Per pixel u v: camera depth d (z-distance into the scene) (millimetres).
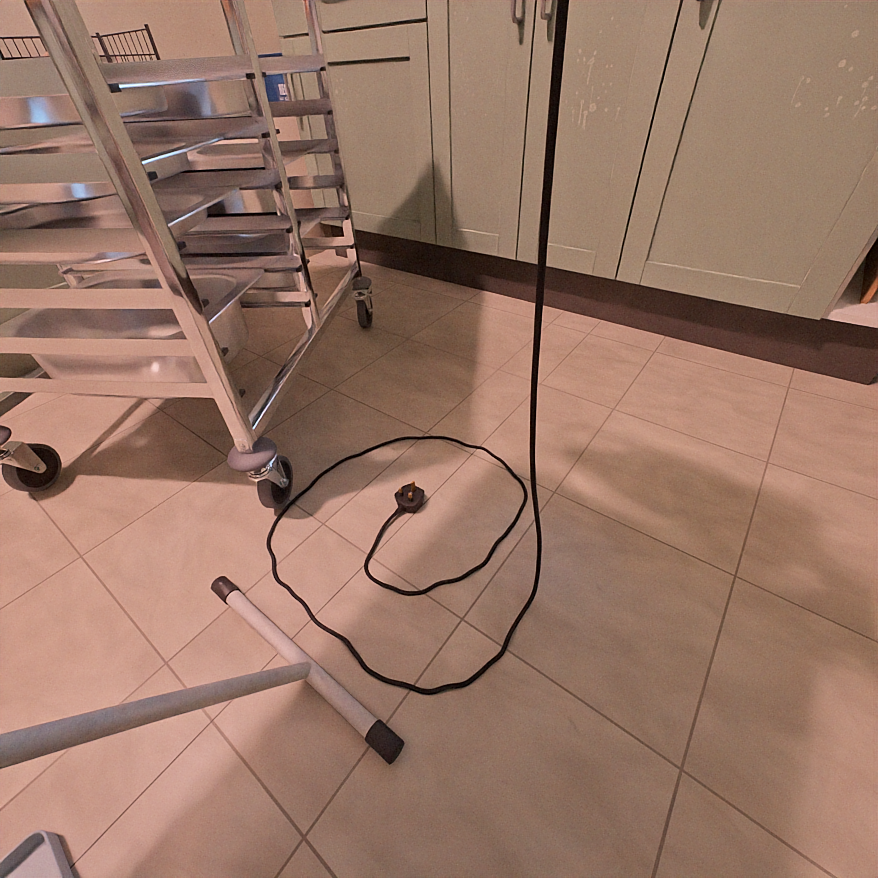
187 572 730
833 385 1015
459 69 1108
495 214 1269
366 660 608
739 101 839
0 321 1125
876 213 809
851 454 849
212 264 867
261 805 494
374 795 495
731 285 1004
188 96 736
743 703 544
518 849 456
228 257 853
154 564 745
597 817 471
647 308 1210
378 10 1142
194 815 491
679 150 932
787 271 936
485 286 1499
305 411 1048
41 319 759
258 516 813
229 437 991
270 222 798
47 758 542
